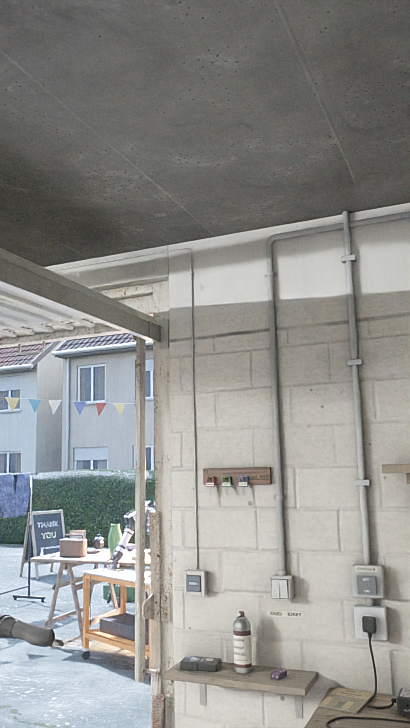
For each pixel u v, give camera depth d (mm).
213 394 2036
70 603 7222
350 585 1788
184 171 1643
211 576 1953
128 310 2076
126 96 1307
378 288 1874
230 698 1878
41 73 1225
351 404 1858
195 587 1932
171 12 1070
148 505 5409
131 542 12252
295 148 1537
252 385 1988
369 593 1719
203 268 2114
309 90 1301
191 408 2060
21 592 7954
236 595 1914
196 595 1932
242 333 2026
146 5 1052
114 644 4792
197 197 1802
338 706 1617
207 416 2034
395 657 1716
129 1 1042
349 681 1754
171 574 2055
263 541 1904
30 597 7399
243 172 1656
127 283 2242
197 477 2018
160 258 2186
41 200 1798
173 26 1103
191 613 1962
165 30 1113
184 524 2013
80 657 5119
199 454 2026
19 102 1319
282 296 1990
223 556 1947
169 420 2135
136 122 1406
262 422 1958
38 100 1314
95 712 3944
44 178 1663
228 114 1382
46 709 4014
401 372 1814
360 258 1908
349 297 1881
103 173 1643
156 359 2188
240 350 2020
